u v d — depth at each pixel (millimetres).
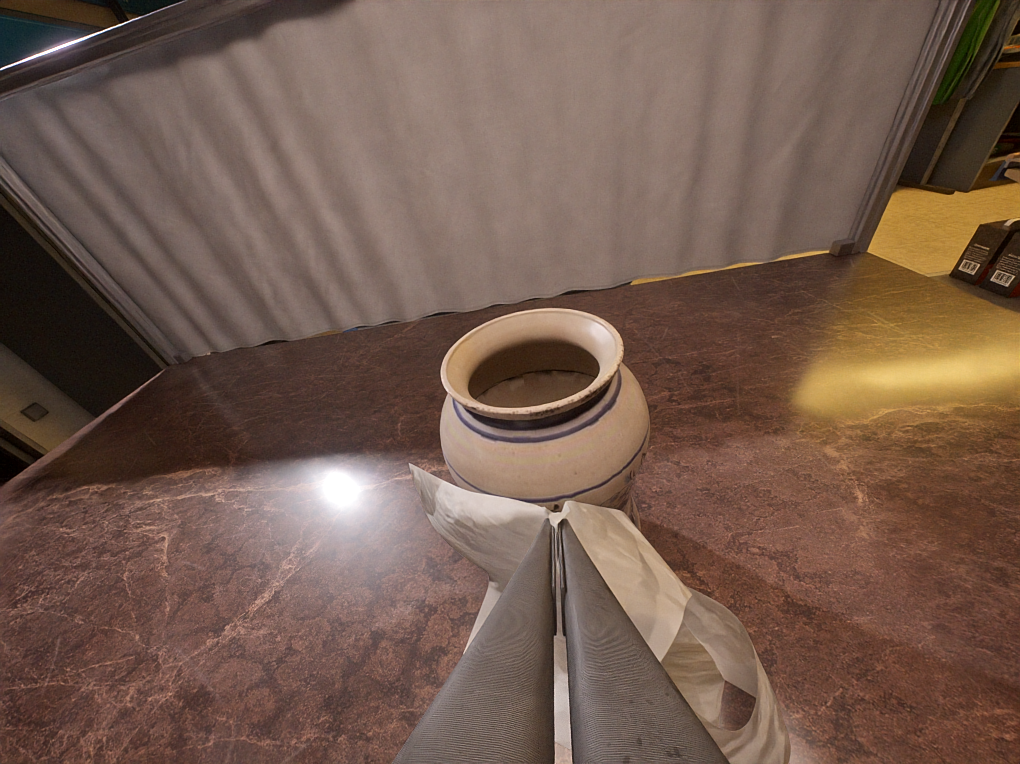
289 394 797
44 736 354
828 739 252
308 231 865
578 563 120
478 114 691
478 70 654
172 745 327
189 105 718
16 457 2077
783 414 480
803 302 675
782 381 528
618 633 85
